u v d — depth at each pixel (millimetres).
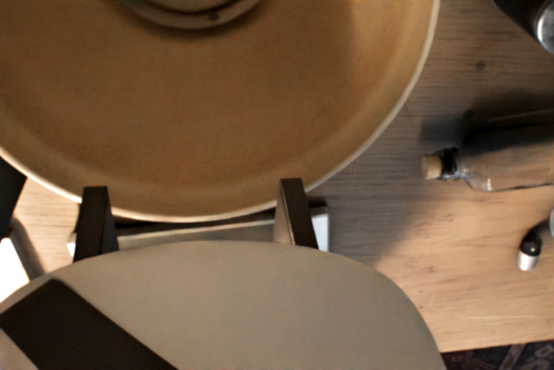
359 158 332
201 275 66
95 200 94
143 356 52
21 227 336
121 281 65
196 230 340
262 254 71
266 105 239
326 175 201
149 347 58
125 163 215
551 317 472
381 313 70
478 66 301
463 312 448
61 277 69
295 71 238
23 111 192
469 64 299
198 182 217
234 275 67
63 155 198
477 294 435
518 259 399
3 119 181
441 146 334
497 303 446
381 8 199
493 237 393
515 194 368
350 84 212
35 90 202
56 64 216
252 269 68
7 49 193
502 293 438
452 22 282
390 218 368
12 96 189
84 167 202
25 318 60
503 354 1877
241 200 210
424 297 428
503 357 1891
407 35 181
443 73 301
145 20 256
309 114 224
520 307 455
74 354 54
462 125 325
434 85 305
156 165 221
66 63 221
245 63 251
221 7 256
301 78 235
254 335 60
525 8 233
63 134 204
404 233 378
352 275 74
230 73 251
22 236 341
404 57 183
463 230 384
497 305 448
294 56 241
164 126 236
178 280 65
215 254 70
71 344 55
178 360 57
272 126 232
